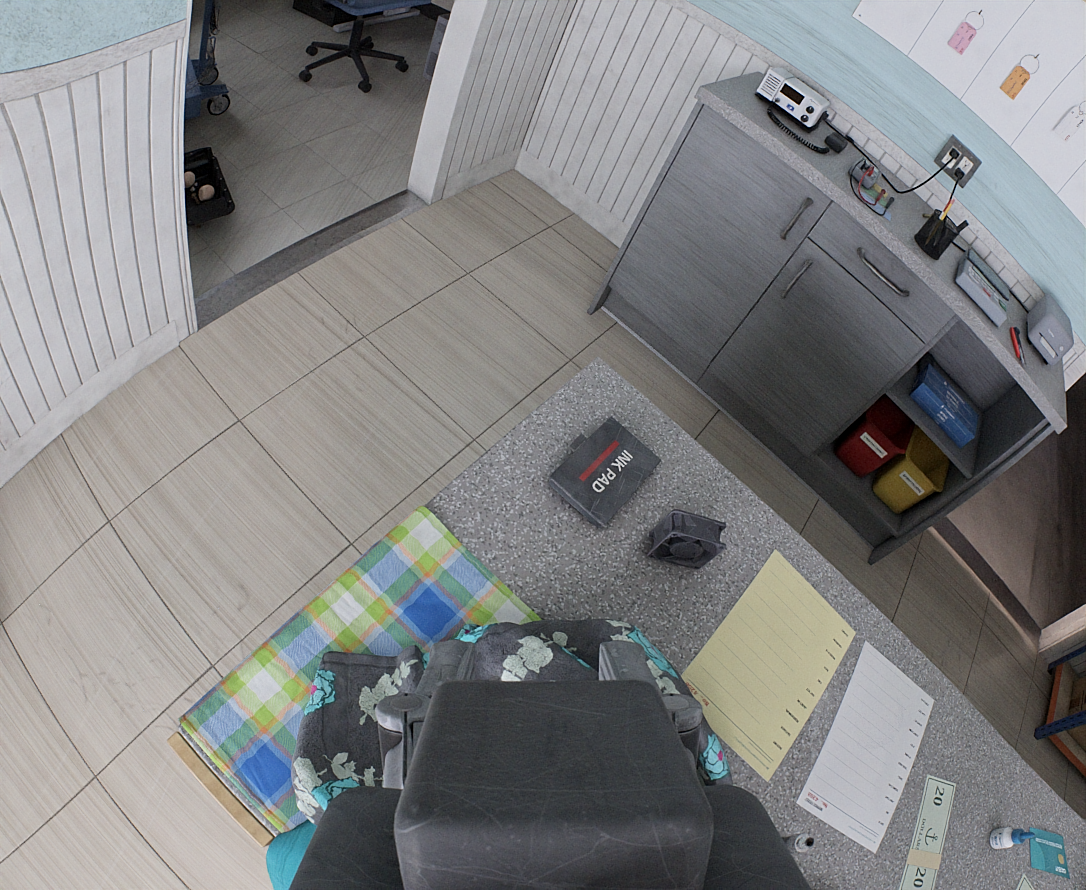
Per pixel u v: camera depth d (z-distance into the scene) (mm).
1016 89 1193
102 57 786
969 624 2036
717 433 2102
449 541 583
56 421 1333
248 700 450
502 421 1858
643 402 749
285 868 382
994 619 2097
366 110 2496
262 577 1407
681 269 1876
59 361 1232
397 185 2273
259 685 460
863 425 1851
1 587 1095
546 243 2341
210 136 2143
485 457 644
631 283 2020
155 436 1483
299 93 2447
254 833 394
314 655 490
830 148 1539
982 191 1480
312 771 412
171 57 940
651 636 596
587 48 2028
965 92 1320
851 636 666
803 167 1426
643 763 64
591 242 2428
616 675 170
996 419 1704
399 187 2270
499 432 1835
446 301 2035
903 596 1997
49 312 1106
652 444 720
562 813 55
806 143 1461
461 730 71
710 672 593
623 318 2208
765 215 1609
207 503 1449
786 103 1504
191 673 1227
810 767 566
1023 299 1563
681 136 1622
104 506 1335
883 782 575
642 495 679
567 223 2447
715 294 1851
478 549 589
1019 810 596
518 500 630
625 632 534
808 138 1517
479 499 617
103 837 919
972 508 2387
